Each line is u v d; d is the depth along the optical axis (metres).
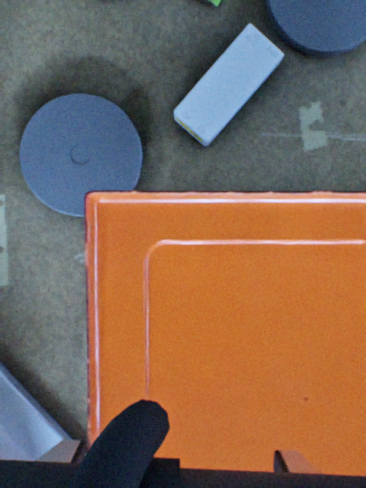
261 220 0.241
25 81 0.487
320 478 0.073
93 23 0.486
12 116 0.488
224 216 0.241
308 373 0.249
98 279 0.239
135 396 0.244
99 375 0.242
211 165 0.497
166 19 0.488
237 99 0.469
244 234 0.241
